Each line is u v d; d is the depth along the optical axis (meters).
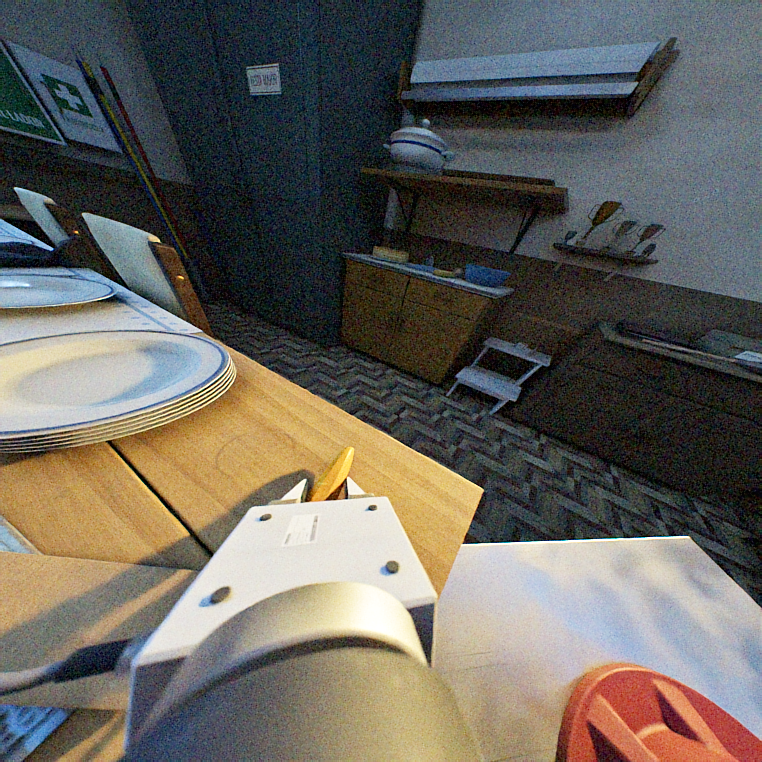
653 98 0.718
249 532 0.109
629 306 1.048
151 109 1.317
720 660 0.196
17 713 0.100
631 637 0.198
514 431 1.343
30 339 0.250
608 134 0.800
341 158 0.972
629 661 0.185
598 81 0.692
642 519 0.988
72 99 1.087
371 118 0.958
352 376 1.530
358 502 0.144
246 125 0.982
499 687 0.162
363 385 1.465
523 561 0.234
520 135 0.904
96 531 0.157
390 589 0.079
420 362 1.472
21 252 0.563
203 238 1.861
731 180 0.735
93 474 0.187
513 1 0.740
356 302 1.439
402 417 1.270
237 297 1.989
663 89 0.702
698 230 0.825
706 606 0.229
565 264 1.074
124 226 0.412
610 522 0.947
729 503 1.161
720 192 0.758
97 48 1.107
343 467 0.207
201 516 0.176
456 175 0.859
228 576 0.082
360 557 0.094
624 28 0.676
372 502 0.144
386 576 0.085
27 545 0.144
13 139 1.100
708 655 0.197
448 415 1.359
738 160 0.709
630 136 0.780
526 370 1.503
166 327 0.402
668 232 0.863
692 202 0.796
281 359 1.551
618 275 1.004
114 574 0.136
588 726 0.150
